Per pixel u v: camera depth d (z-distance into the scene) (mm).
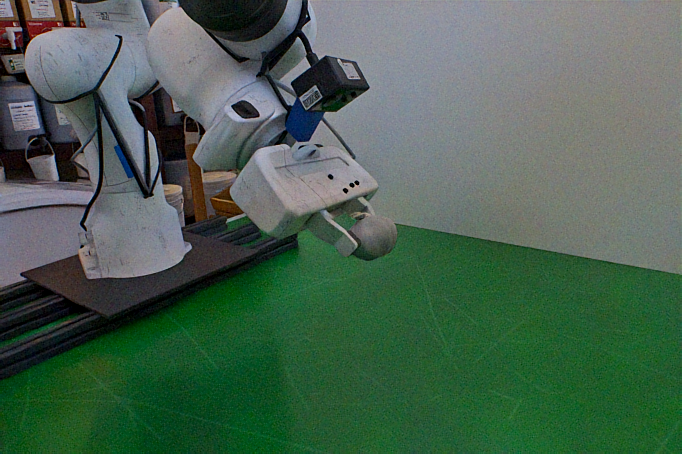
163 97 3363
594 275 875
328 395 609
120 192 851
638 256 893
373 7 1067
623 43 818
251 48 516
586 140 891
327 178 537
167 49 542
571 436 526
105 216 864
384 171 1165
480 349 683
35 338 715
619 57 827
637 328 712
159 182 895
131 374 672
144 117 836
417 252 1014
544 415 558
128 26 817
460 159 1044
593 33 840
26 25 2695
